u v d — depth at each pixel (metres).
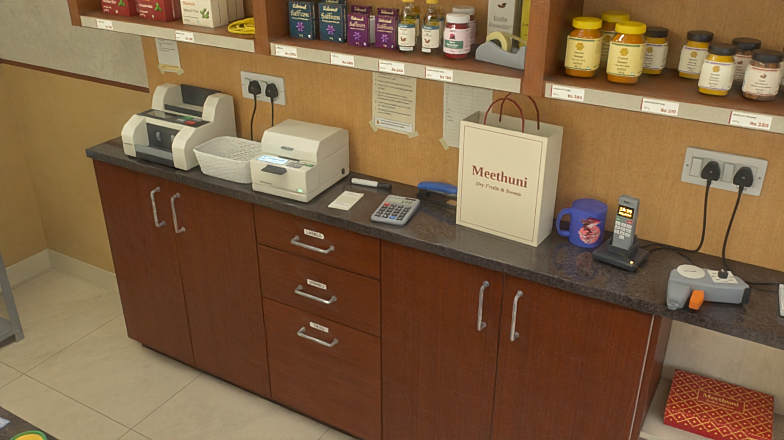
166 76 2.594
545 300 1.794
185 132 2.308
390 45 1.870
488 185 1.876
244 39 2.001
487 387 2.005
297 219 2.132
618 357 1.749
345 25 1.924
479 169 1.874
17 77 3.092
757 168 1.680
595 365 1.792
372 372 2.224
